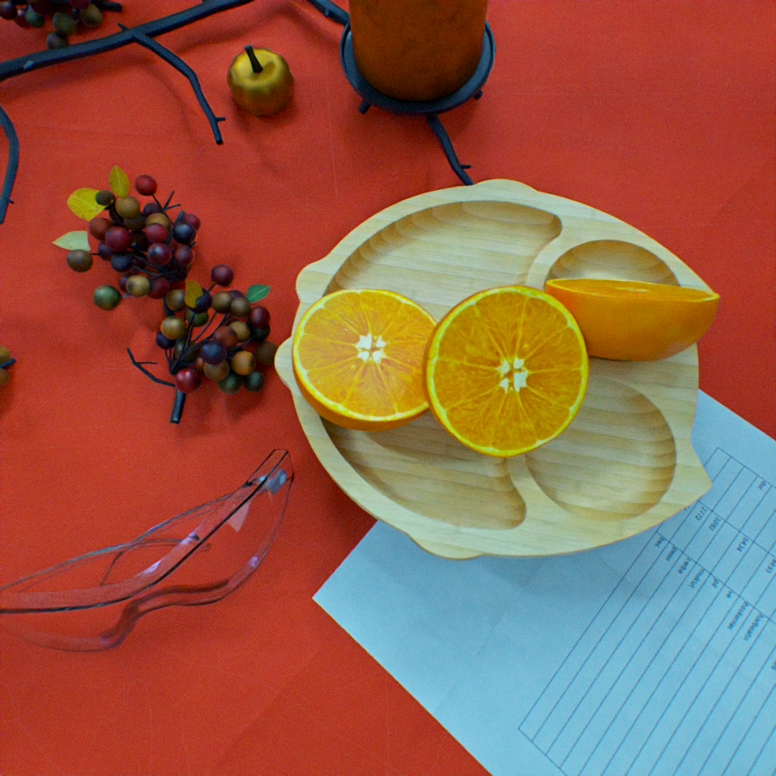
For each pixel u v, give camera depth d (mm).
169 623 339
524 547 296
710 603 338
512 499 314
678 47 461
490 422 290
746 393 376
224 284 367
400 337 319
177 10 480
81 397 381
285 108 450
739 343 386
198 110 450
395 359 312
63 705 328
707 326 296
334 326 315
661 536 349
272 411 376
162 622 339
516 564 345
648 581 341
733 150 432
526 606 338
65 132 445
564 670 328
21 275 409
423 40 371
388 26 367
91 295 403
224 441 371
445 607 338
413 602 339
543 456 324
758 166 427
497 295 286
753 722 320
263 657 332
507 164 432
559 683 326
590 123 442
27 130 445
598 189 424
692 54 459
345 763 317
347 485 308
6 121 422
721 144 434
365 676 329
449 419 286
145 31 451
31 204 426
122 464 367
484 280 360
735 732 319
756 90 447
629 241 350
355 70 422
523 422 294
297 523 354
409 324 324
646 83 452
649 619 335
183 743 321
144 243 396
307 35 471
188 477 364
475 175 429
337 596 341
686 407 317
